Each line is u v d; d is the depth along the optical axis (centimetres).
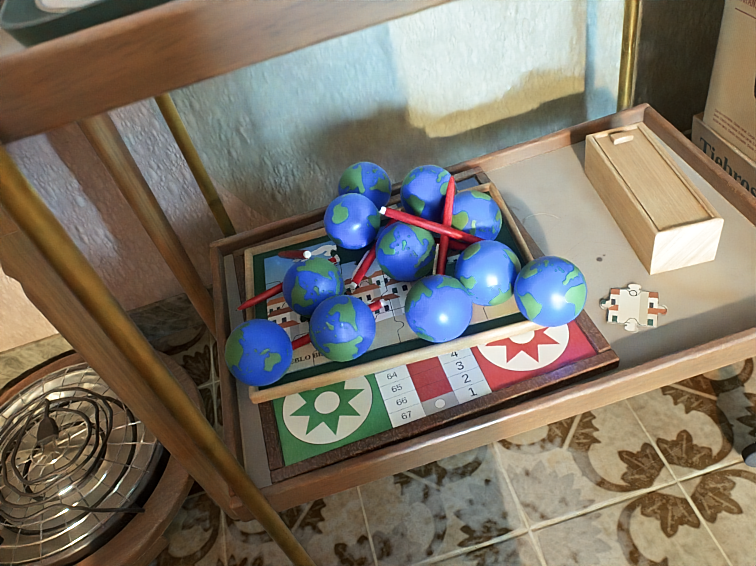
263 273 80.0
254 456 64.5
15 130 30.4
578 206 79.3
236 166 98.6
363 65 92.0
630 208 70.3
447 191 71.1
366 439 61.2
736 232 71.0
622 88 85.5
